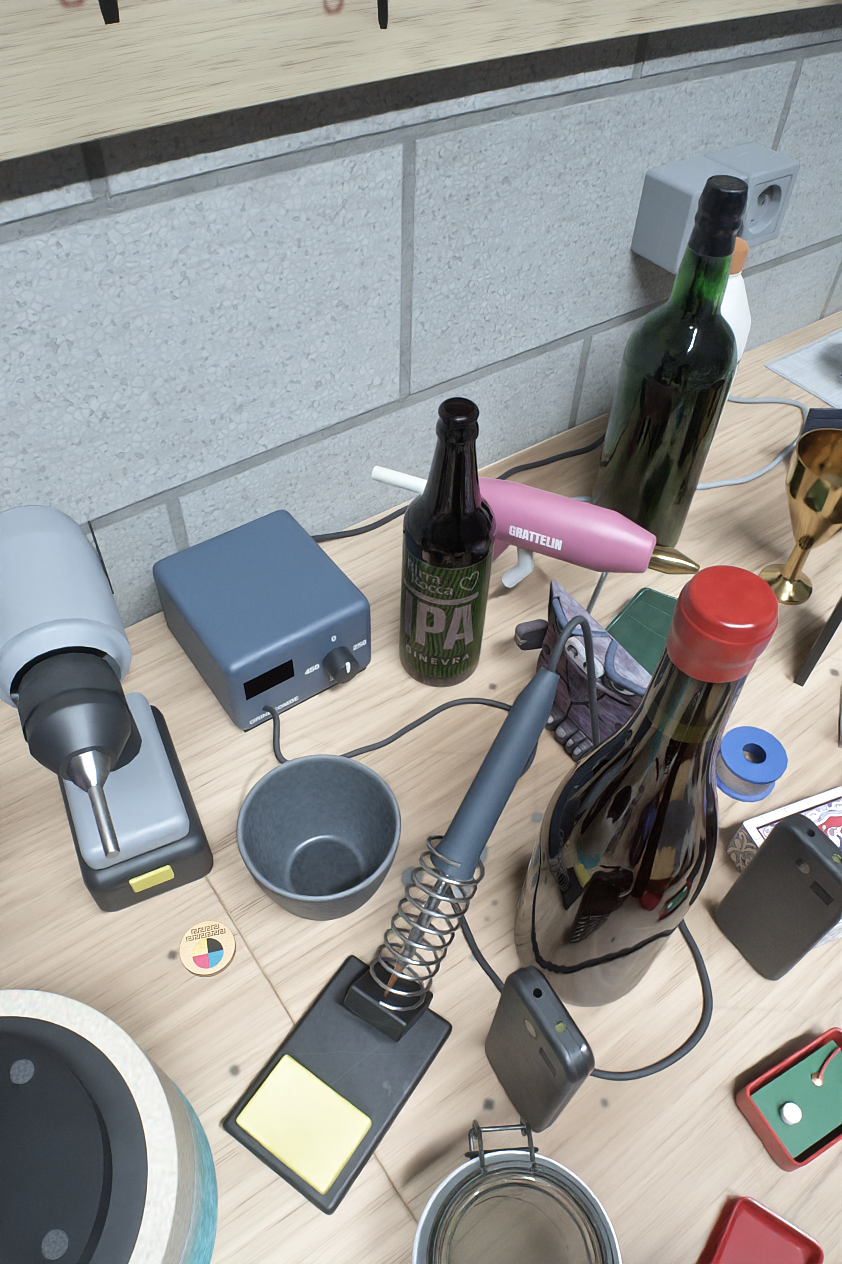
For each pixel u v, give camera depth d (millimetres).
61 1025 381
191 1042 463
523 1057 395
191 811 507
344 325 599
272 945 499
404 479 618
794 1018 478
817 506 603
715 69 645
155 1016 471
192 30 403
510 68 542
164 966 489
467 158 568
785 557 724
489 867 535
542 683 419
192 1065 455
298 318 572
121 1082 366
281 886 511
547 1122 409
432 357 669
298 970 490
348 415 656
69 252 457
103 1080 366
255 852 488
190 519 629
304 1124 419
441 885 435
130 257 479
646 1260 401
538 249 661
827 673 643
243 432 607
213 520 643
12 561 390
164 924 505
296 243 535
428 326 646
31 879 521
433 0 463
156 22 392
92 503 570
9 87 374
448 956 498
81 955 491
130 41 390
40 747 351
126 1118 357
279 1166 415
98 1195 324
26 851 533
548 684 419
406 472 738
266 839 508
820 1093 441
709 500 770
